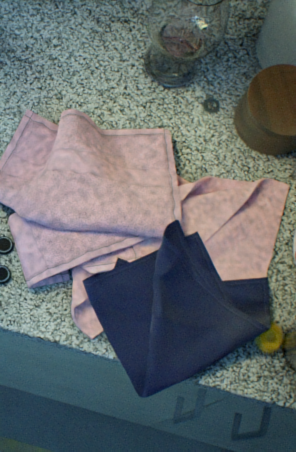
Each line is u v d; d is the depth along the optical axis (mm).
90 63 1027
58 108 1011
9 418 1796
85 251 932
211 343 920
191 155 996
